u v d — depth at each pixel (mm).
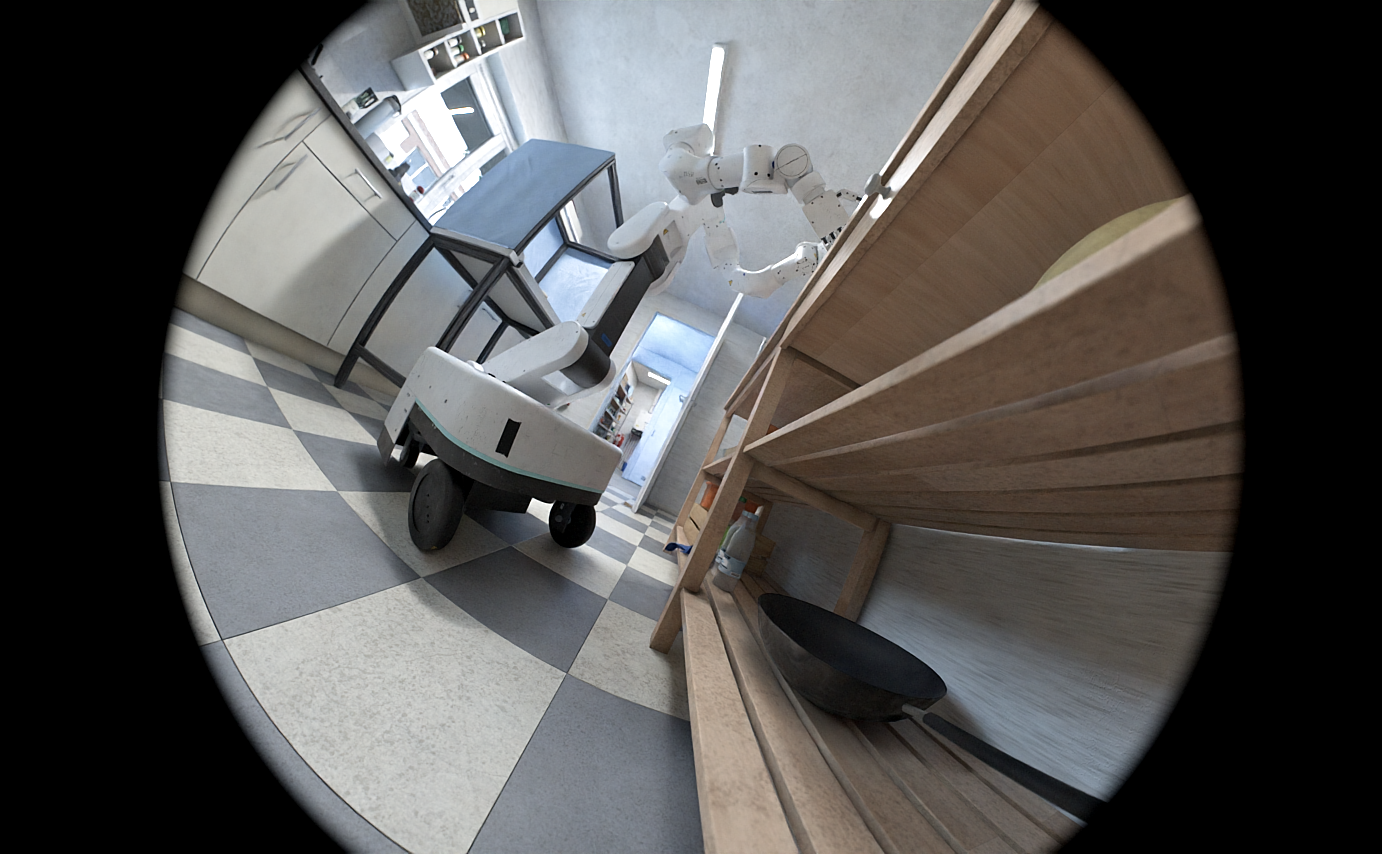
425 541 365
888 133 991
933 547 474
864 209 340
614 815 147
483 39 547
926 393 160
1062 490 149
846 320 478
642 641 516
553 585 561
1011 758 67
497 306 1462
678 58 970
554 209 923
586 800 153
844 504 614
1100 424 82
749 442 605
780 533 1243
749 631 440
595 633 469
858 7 450
